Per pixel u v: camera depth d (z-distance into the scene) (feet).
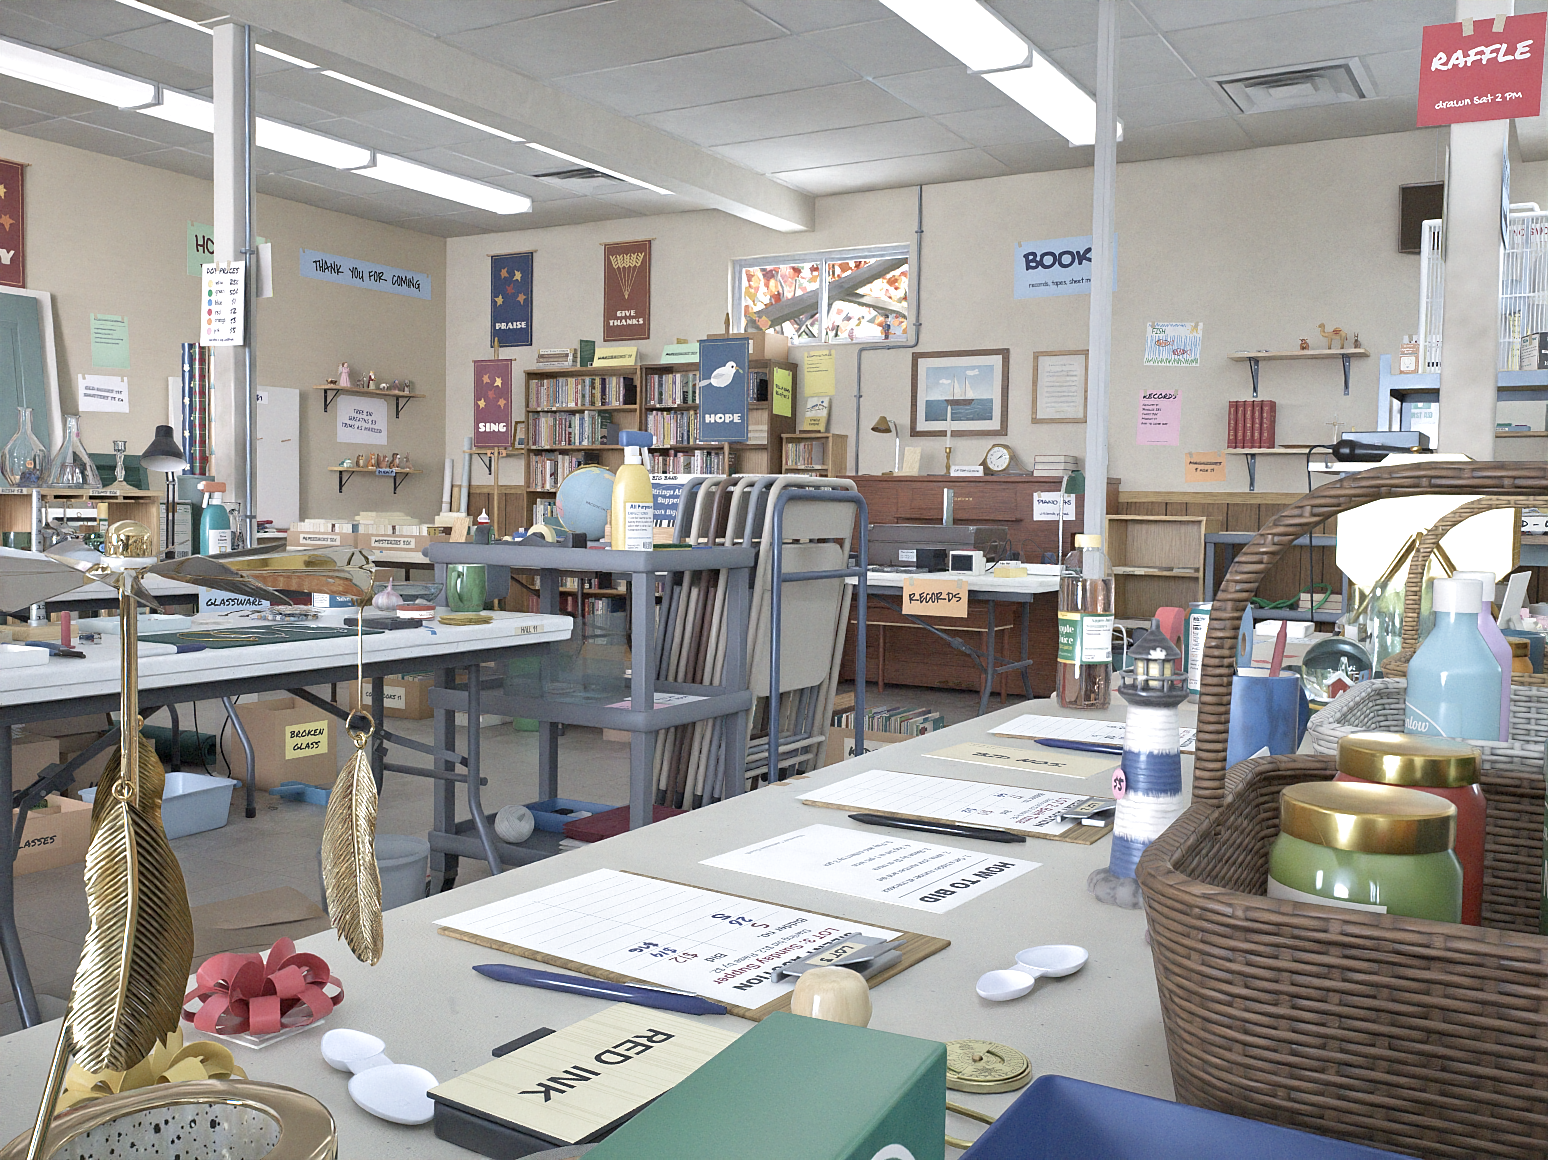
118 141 22.770
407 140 22.382
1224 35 16.802
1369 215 21.217
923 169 23.744
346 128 21.719
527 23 16.803
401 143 22.579
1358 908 1.604
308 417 27.733
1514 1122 1.404
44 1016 8.369
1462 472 1.817
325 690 22.670
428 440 30.631
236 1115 1.108
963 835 3.200
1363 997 1.450
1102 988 2.209
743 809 3.459
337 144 22.233
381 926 1.003
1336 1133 1.492
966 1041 1.928
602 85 19.252
